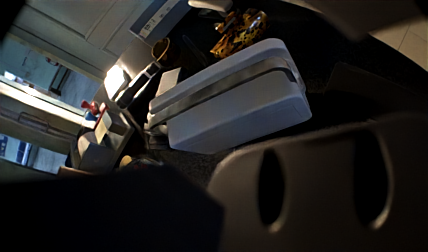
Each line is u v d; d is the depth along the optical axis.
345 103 0.224
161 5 0.566
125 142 0.456
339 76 0.234
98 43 1.300
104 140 0.490
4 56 2.980
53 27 0.981
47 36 0.990
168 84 0.403
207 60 0.389
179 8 0.463
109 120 0.422
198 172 0.337
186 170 0.350
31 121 0.501
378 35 1.057
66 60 1.231
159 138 0.389
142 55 0.544
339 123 0.245
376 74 0.228
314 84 0.275
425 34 0.831
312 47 0.289
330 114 0.254
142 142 0.431
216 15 0.414
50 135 0.560
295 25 0.314
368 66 0.236
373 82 0.208
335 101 0.231
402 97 0.184
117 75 0.563
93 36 1.238
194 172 0.341
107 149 0.433
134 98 0.496
